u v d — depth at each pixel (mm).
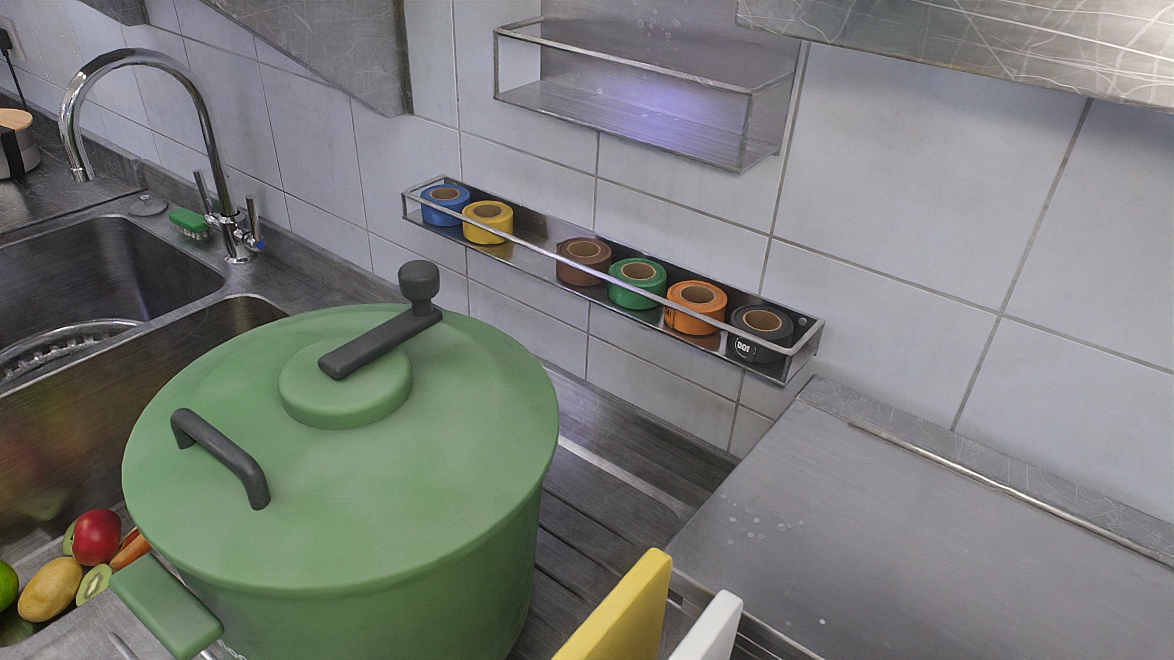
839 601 503
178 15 1183
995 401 650
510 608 653
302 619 524
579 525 855
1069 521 568
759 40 633
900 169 614
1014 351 622
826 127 636
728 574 518
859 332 700
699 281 764
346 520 511
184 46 1214
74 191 1488
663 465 922
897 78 586
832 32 308
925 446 633
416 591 534
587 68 750
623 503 884
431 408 594
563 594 780
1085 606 507
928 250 629
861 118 616
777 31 322
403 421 580
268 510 513
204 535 508
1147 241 532
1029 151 553
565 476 916
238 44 1116
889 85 592
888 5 291
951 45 284
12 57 1680
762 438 631
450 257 1028
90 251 1417
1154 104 255
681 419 892
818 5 307
